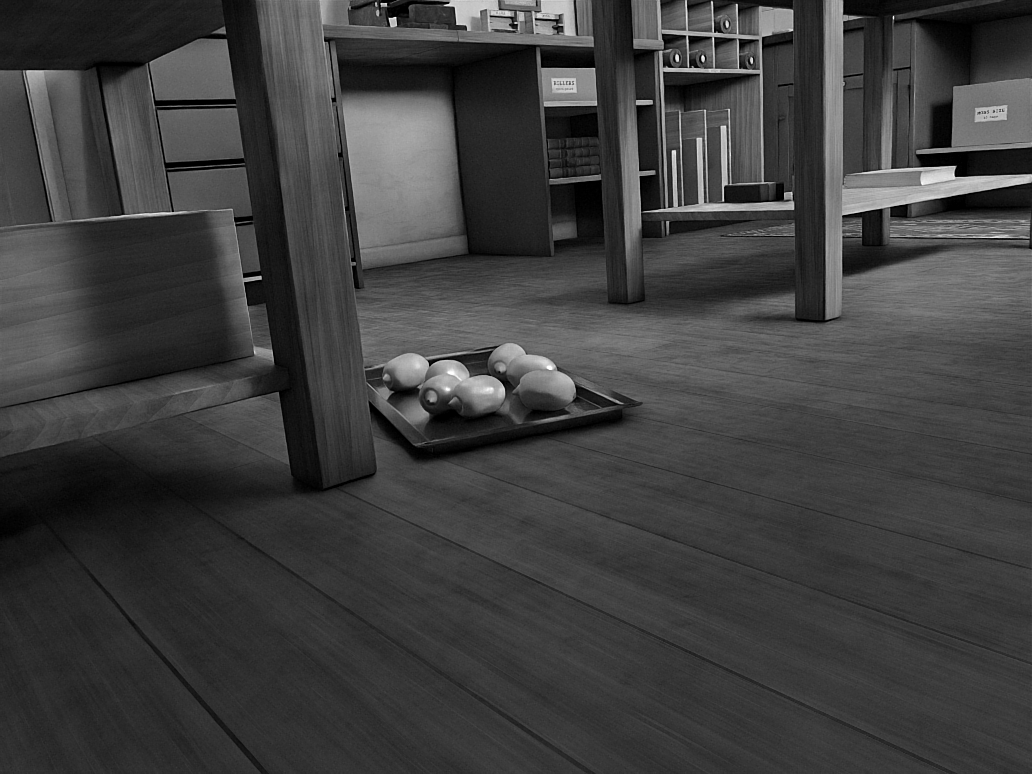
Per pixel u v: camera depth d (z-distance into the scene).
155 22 1.046
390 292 2.749
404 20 3.344
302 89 0.924
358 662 0.641
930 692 0.551
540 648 0.641
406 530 0.876
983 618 0.630
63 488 1.092
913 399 1.176
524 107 3.378
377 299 2.610
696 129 4.165
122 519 0.969
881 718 0.530
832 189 1.691
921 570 0.708
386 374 1.427
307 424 0.991
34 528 0.962
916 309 1.794
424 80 3.618
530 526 0.862
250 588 0.775
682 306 2.056
